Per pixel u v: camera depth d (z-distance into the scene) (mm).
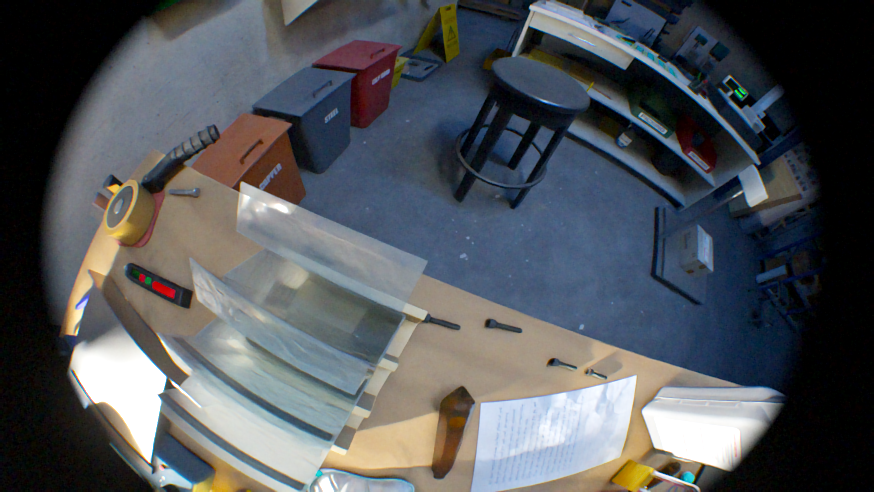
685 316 1286
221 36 465
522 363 263
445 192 1366
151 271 238
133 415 114
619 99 1271
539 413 241
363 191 1319
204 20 349
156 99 417
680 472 188
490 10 2526
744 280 1522
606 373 265
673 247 1363
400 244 1246
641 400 251
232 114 810
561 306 1225
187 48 385
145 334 185
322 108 947
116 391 118
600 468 209
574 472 207
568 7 891
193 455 148
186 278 246
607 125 1657
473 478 204
